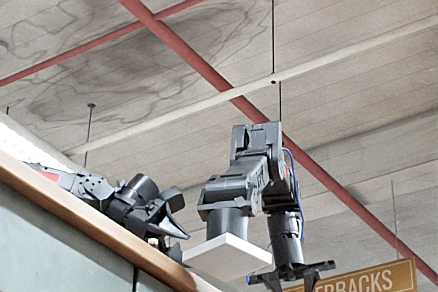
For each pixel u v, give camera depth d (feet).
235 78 17.665
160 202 6.329
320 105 18.285
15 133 15.873
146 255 4.580
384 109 18.341
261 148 5.972
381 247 22.882
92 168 20.314
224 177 5.140
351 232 22.317
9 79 15.733
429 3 15.889
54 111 18.654
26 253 4.022
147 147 19.608
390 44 16.770
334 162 19.036
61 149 19.745
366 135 18.903
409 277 17.238
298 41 16.763
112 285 4.429
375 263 23.566
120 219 6.548
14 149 16.321
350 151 18.942
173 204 6.645
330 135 19.098
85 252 4.336
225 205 4.879
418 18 16.198
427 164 17.891
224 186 4.972
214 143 19.430
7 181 4.018
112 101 18.341
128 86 17.942
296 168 19.494
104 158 19.985
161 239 6.470
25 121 18.955
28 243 4.049
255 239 22.707
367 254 23.190
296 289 18.444
